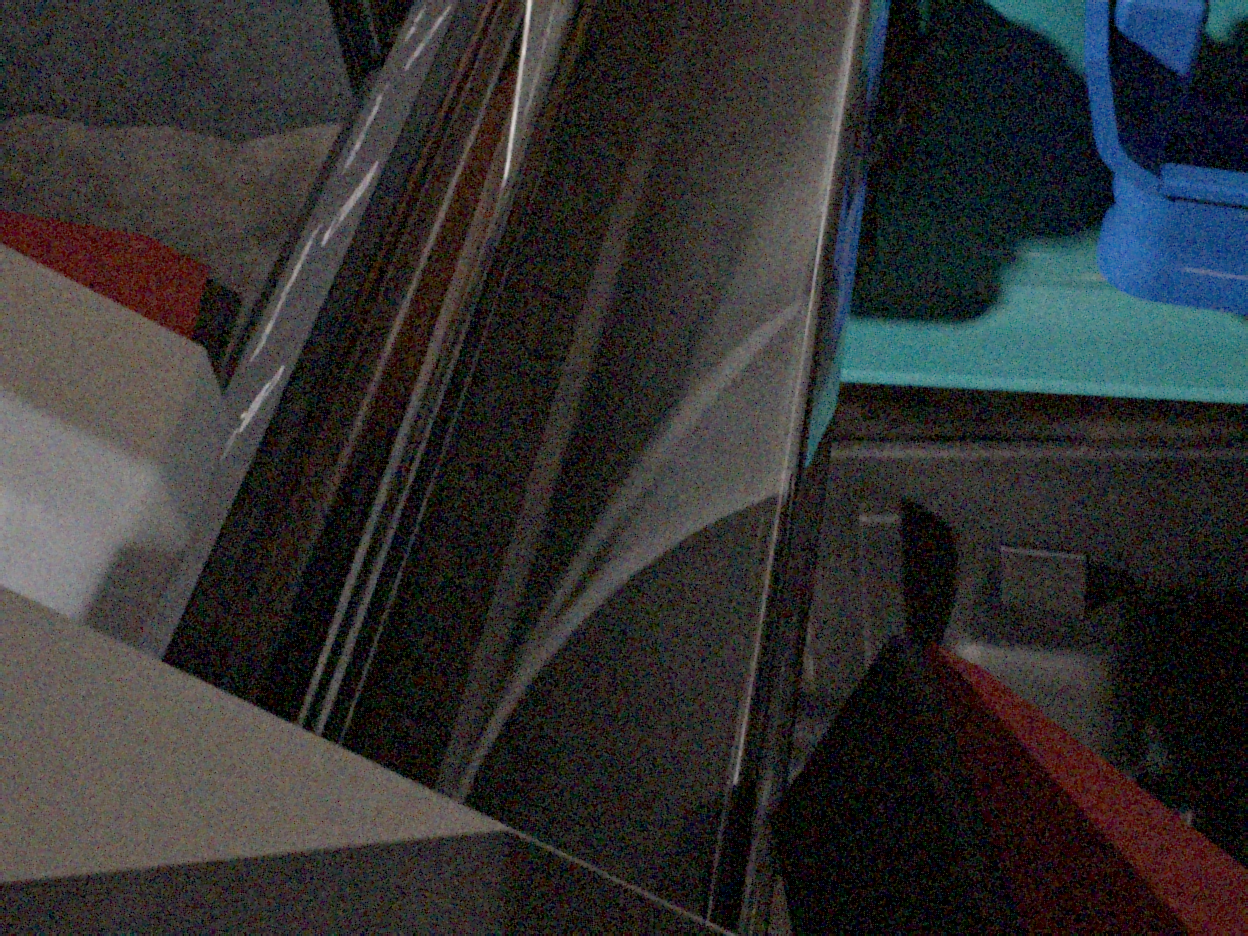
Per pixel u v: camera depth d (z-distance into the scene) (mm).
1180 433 468
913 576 491
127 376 63
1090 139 430
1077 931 91
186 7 1464
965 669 116
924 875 101
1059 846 96
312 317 144
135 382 63
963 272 449
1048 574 435
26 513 58
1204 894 92
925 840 103
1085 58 389
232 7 1460
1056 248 443
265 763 51
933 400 472
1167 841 99
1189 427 467
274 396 138
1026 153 433
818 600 499
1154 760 511
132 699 50
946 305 452
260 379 149
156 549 59
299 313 151
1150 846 96
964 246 446
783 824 119
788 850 117
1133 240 417
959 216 442
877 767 111
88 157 1541
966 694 111
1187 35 394
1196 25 393
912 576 491
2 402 58
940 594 493
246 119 1506
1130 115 408
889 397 473
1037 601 439
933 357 446
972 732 109
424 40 183
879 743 112
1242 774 500
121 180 1547
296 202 1538
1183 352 443
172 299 97
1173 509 473
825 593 497
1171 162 424
